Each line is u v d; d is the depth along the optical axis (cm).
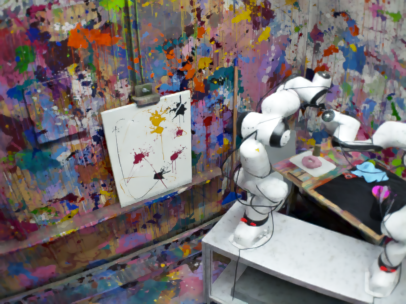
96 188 188.2
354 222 154.2
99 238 209.1
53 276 203.4
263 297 177.5
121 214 193.4
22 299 188.3
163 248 238.5
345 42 196.0
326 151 213.0
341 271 137.0
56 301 196.8
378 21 166.2
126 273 223.0
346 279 132.5
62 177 171.9
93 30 140.8
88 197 188.2
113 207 197.4
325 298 172.2
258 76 217.3
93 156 176.5
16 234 165.8
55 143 159.9
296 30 213.8
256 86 221.1
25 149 151.7
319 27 209.4
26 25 121.4
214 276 220.9
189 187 213.0
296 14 206.1
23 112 141.9
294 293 178.1
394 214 115.0
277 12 196.9
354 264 139.6
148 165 189.9
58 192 175.0
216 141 221.4
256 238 153.7
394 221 112.7
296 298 174.8
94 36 142.7
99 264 228.4
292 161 203.9
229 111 219.6
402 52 161.0
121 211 192.6
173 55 171.1
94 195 189.9
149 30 156.1
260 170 127.3
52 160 163.5
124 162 179.3
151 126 175.8
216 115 209.6
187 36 169.3
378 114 195.0
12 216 159.3
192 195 236.1
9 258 175.8
